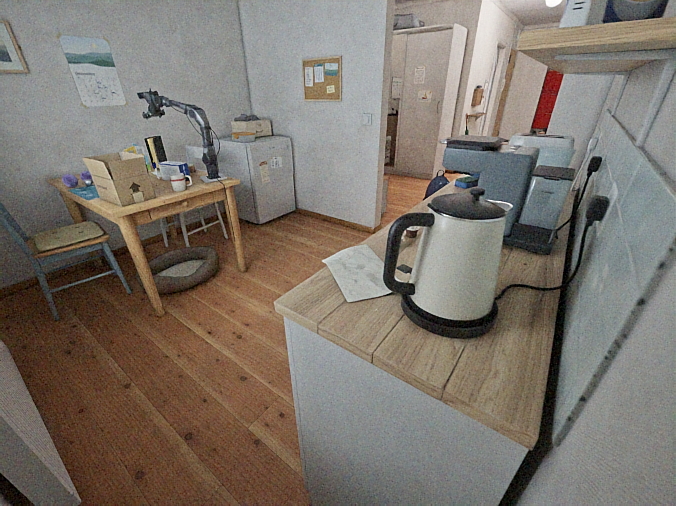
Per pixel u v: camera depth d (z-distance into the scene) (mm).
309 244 2827
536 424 389
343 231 3077
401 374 478
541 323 557
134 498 1064
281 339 1745
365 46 2354
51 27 1982
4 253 2107
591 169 844
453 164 821
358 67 2454
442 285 506
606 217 502
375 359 503
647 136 455
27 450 785
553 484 332
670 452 162
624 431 219
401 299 602
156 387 1470
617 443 223
